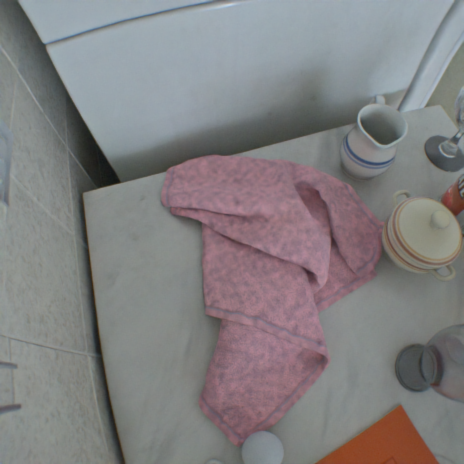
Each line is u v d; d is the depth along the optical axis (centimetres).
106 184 66.7
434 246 34.5
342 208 44.2
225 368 34.8
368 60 47.8
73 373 31.0
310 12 38.0
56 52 32.9
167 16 33.8
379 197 46.2
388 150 40.6
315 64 45.9
